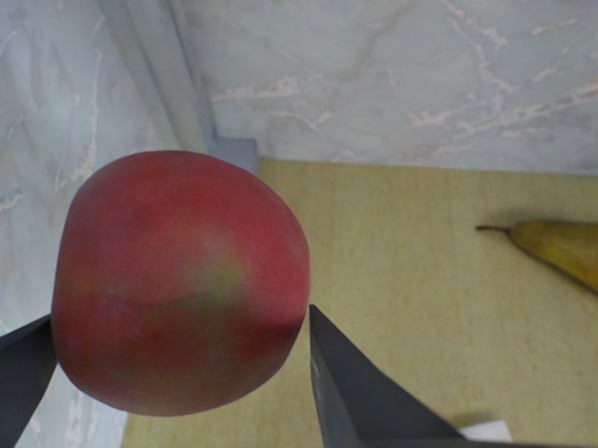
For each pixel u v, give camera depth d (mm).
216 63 371
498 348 384
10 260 217
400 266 421
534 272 415
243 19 331
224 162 115
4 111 207
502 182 463
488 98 382
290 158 480
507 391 367
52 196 247
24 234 226
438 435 68
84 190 101
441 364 379
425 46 340
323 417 100
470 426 356
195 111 373
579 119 396
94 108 287
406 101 393
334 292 411
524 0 301
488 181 464
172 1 307
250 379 104
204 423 361
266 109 416
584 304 400
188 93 351
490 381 371
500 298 405
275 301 100
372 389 81
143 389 94
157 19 291
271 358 105
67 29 252
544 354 381
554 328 391
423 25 324
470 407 362
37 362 112
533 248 396
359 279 416
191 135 395
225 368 95
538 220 400
